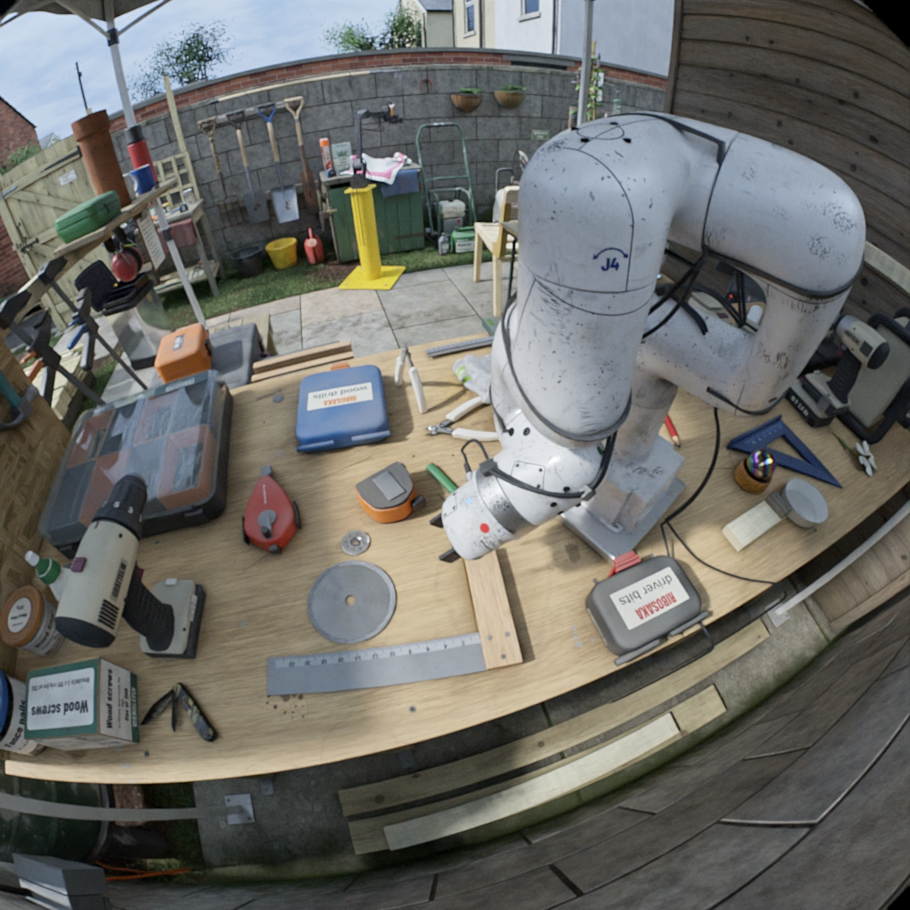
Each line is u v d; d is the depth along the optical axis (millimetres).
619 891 323
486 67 2625
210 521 560
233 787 941
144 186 1045
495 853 705
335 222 2966
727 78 887
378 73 2501
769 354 225
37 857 322
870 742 286
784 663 1076
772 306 194
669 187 149
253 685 408
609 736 1023
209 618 461
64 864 344
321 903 551
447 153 3189
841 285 146
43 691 311
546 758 1001
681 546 502
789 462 575
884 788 177
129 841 662
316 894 624
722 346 309
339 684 408
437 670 414
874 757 246
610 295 179
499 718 1090
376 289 2894
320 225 3395
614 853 460
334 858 824
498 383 333
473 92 2692
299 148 2813
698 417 665
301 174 2907
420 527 545
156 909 433
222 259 3316
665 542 485
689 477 578
